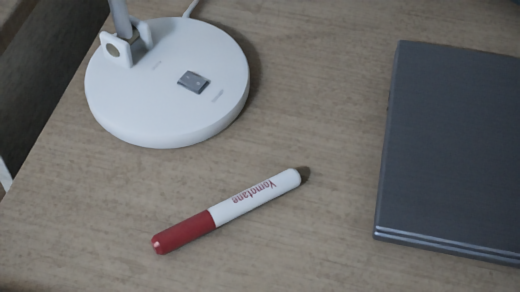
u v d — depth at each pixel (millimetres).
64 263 508
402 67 608
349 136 588
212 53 620
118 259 511
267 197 533
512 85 596
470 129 565
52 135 583
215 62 613
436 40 664
